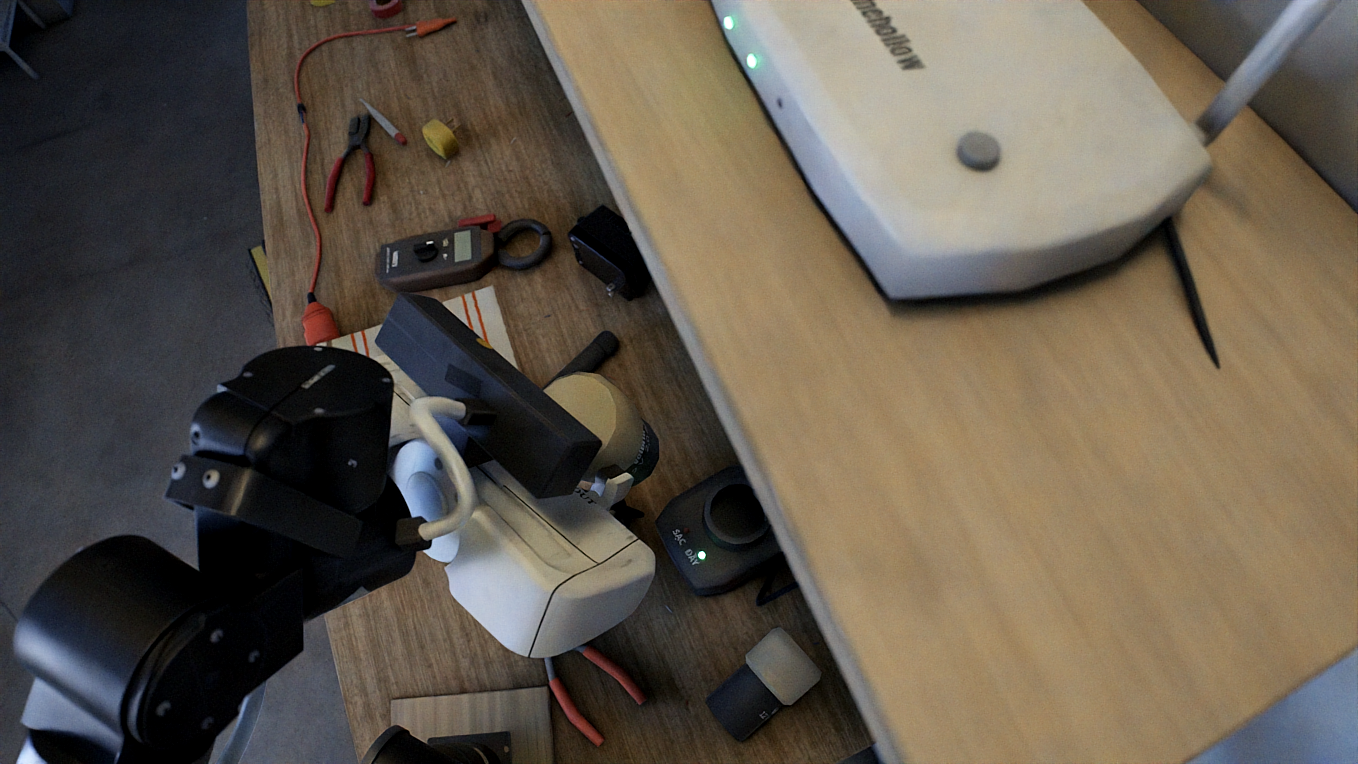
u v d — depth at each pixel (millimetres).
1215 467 170
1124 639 151
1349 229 205
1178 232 204
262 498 224
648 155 218
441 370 324
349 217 925
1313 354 184
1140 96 192
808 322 191
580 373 427
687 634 682
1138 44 245
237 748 253
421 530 294
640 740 637
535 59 1060
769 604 695
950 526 165
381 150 980
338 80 1055
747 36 215
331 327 819
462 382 318
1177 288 195
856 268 198
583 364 792
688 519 695
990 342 187
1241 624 152
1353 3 189
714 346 188
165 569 222
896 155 181
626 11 252
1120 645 151
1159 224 197
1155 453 172
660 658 672
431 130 937
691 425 783
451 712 639
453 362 322
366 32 1101
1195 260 199
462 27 1103
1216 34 234
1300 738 307
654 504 743
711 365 186
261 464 226
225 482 220
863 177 179
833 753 630
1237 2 222
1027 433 175
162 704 199
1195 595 155
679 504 702
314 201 940
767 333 189
